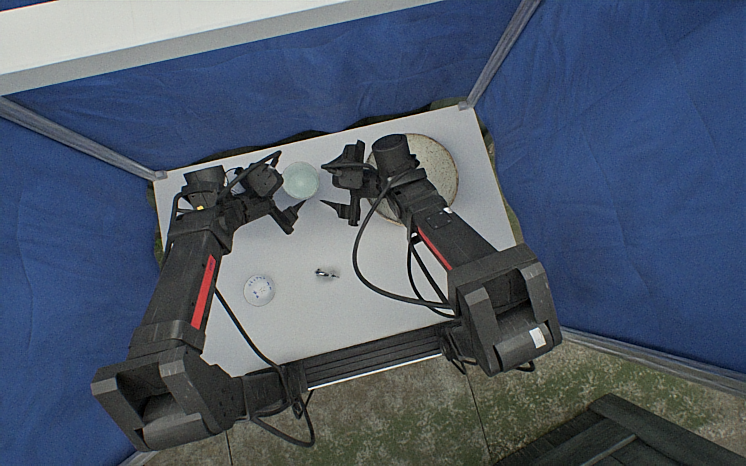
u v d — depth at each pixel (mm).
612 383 1456
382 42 554
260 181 538
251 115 659
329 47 520
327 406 1434
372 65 614
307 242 762
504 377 1457
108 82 493
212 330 731
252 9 162
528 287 306
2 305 410
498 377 1457
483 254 343
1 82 162
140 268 688
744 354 344
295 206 643
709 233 348
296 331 731
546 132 574
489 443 1415
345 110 726
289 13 164
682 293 405
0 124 468
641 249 436
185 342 319
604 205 491
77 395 483
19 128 493
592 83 452
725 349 363
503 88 678
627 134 419
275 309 738
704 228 352
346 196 779
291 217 607
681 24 329
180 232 429
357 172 538
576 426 1372
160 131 642
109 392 281
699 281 378
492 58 639
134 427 300
